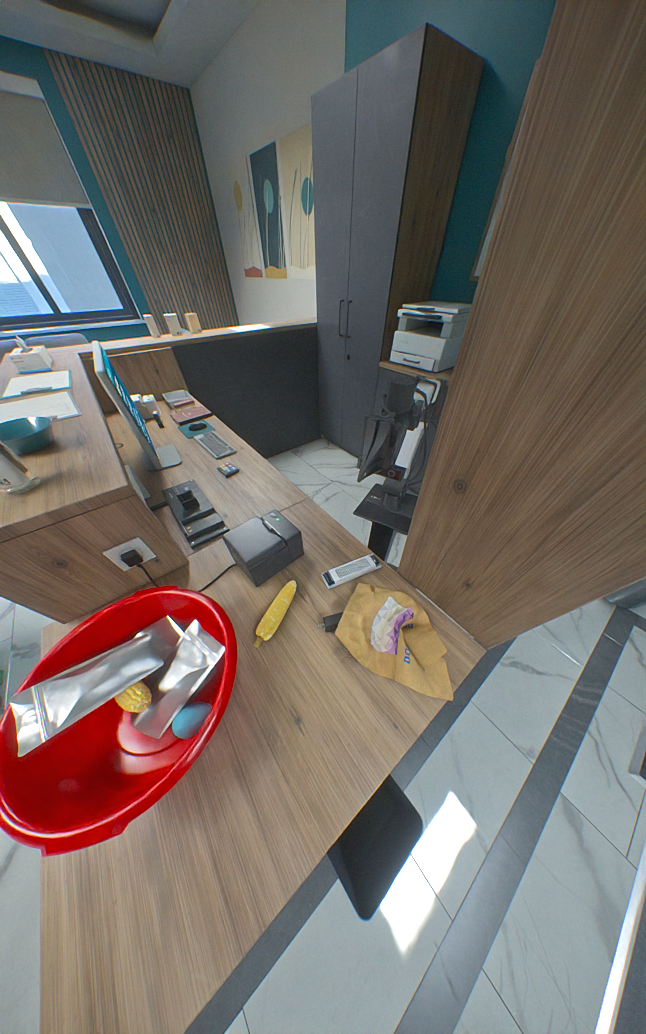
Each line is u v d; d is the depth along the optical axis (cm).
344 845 85.6
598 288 18.7
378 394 192.3
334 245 163.4
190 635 54.0
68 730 46.7
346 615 59.7
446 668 56.4
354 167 133.9
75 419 77.2
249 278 318.1
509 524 35.8
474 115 121.2
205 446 125.5
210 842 39.8
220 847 39.5
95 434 70.2
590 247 18.0
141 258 294.7
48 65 206.6
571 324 20.7
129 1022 30.4
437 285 165.4
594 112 15.2
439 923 75.5
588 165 16.3
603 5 13.5
